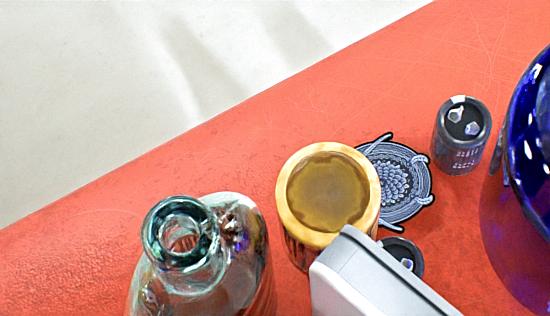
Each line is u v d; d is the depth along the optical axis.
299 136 0.630
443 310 0.454
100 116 1.261
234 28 1.286
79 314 0.603
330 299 0.478
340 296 0.461
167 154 0.642
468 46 0.641
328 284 0.461
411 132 0.625
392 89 0.636
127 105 1.264
